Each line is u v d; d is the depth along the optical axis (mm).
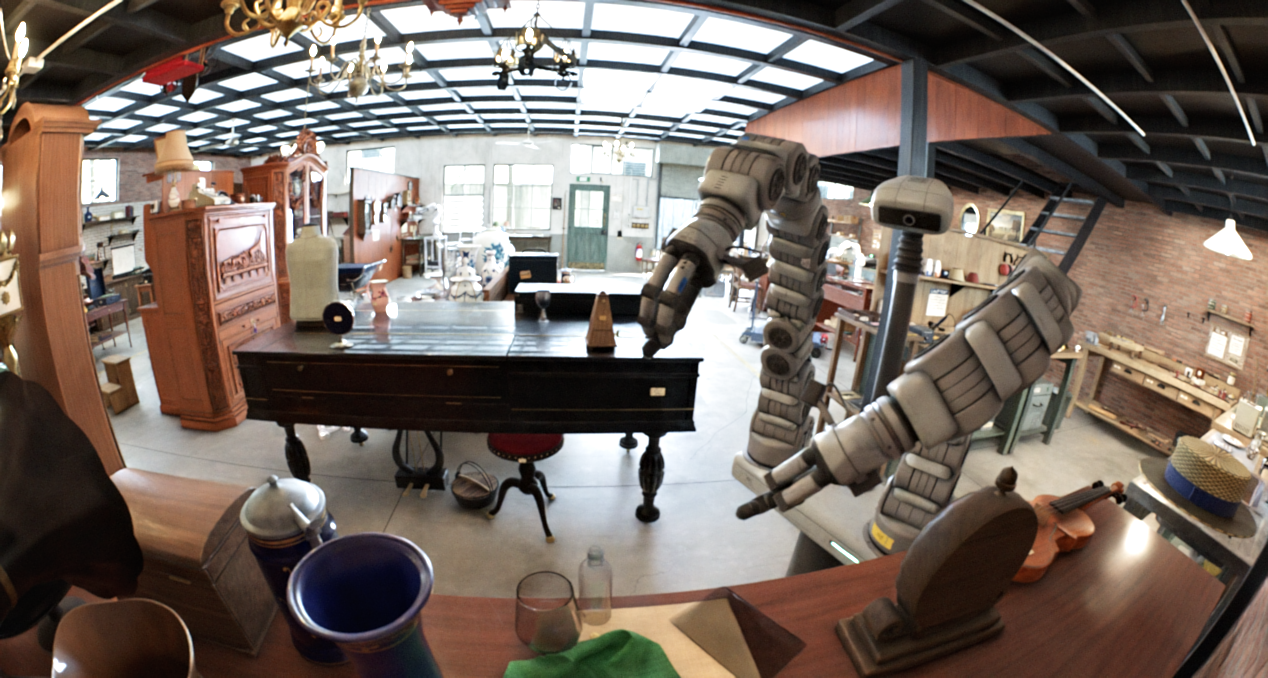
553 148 10054
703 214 504
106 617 136
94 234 3848
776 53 3852
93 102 1980
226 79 3149
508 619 511
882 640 429
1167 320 2533
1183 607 319
